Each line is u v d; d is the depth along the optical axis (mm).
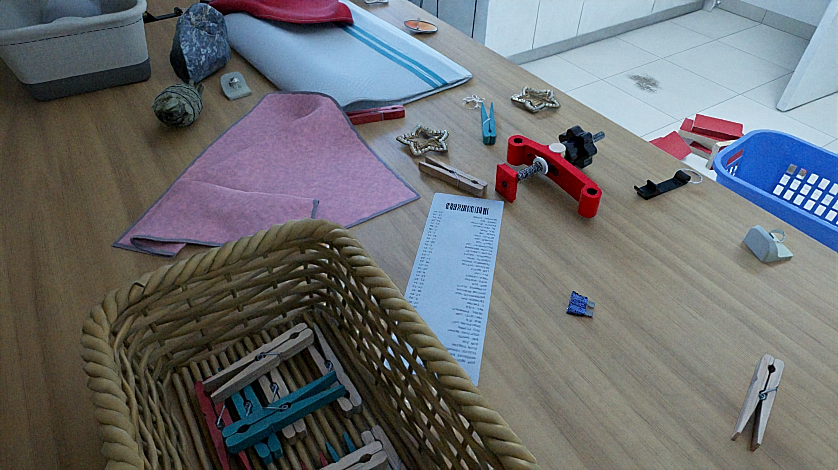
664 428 334
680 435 331
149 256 438
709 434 332
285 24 760
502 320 395
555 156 497
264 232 355
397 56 693
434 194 501
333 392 323
